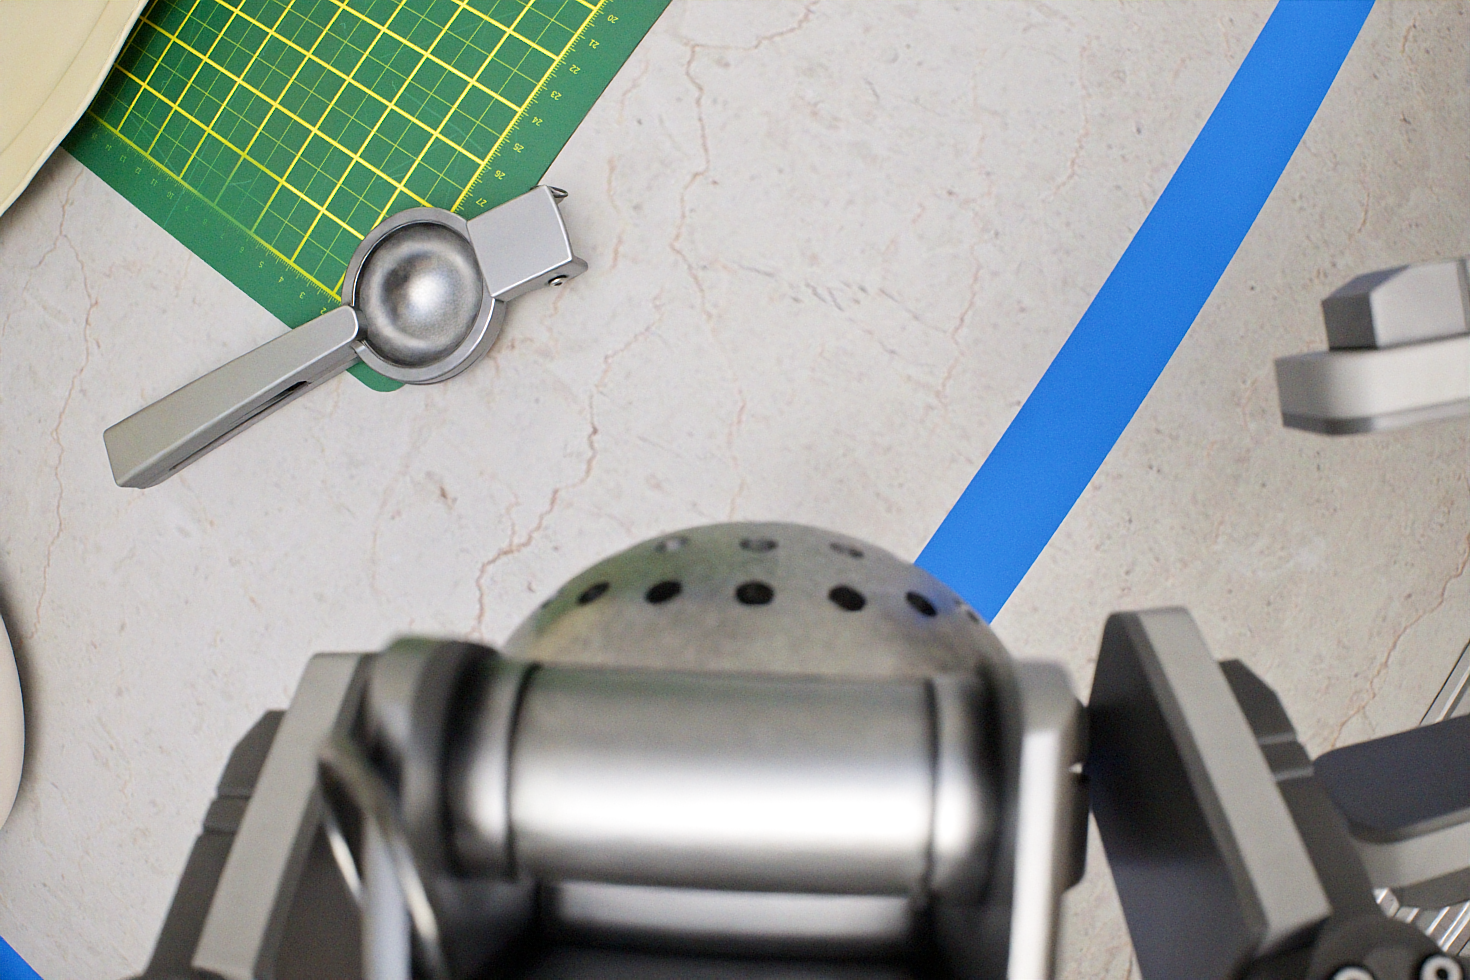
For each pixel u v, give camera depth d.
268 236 0.399
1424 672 0.386
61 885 0.437
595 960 0.060
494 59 0.387
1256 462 0.385
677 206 0.391
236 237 0.400
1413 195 0.370
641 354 0.396
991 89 0.380
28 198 0.408
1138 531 0.390
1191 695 0.078
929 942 0.064
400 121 0.392
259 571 0.413
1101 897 0.403
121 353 0.410
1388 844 0.080
